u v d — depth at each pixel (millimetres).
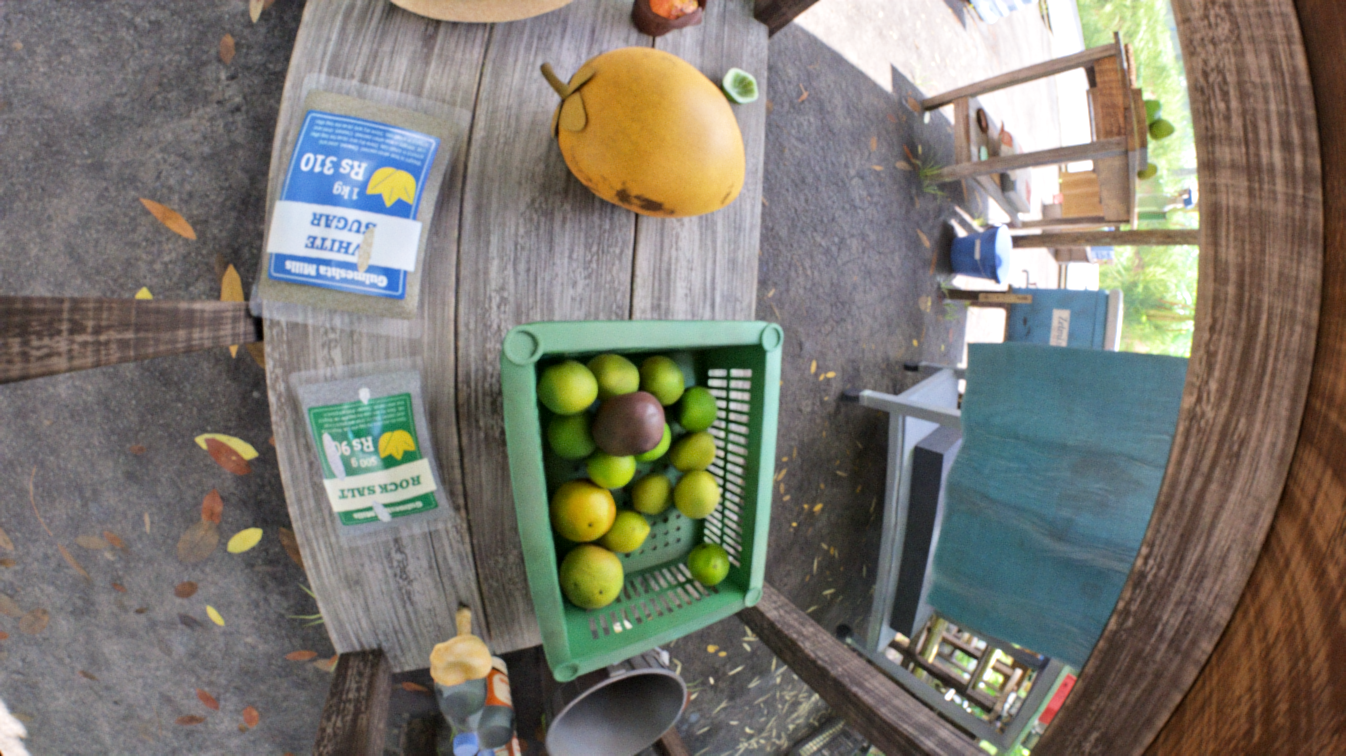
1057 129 2807
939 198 1363
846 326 1109
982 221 1581
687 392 409
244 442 397
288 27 322
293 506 241
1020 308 1205
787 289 954
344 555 269
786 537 1116
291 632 443
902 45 1128
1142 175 803
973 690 1311
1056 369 236
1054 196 2769
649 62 233
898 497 1062
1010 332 1245
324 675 474
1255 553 95
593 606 355
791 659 385
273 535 429
